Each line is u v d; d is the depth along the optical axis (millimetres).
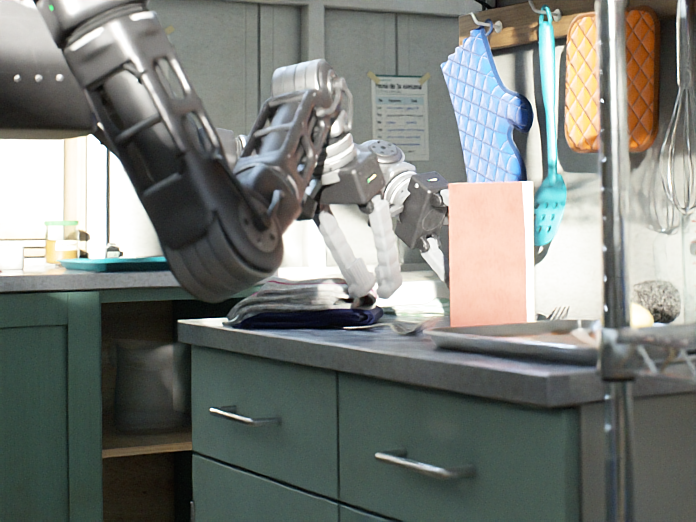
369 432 1575
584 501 1292
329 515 1645
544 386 1283
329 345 1619
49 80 1456
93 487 3082
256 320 1844
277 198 1389
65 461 3063
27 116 1462
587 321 1680
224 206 1333
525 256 1752
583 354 1347
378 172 1668
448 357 1443
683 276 1849
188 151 1331
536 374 1295
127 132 1352
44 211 3770
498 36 2178
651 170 1909
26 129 1472
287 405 1742
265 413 1791
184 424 3505
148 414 3683
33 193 3758
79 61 1346
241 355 1855
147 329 3769
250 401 1828
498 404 1374
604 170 1259
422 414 1486
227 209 1333
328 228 1719
